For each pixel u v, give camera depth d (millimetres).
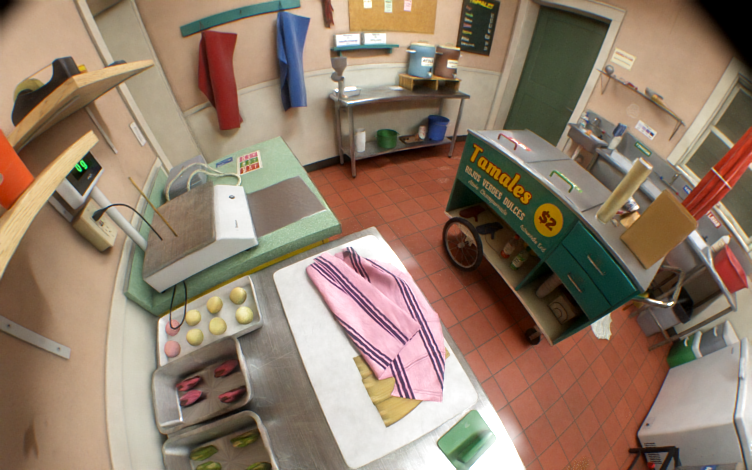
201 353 445
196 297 599
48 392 182
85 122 311
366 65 1481
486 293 1539
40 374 177
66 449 176
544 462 1012
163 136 1254
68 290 275
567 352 1301
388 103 1901
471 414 419
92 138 165
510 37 1335
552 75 1401
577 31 809
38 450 129
